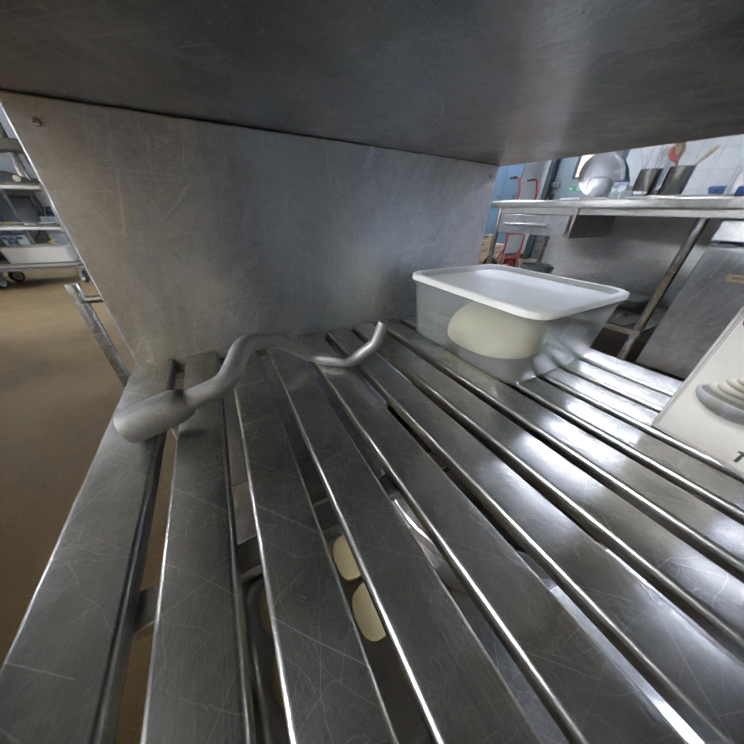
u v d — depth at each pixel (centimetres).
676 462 26.9
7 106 25.7
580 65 18.6
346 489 23.4
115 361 43.3
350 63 19.1
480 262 382.1
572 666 14.5
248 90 24.0
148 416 25.8
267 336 35.1
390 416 31.9
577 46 16.5
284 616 16.0
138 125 30.1
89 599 16.5
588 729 12.8
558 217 155.3
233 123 33.5
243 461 59.6
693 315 121.1
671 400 29.4
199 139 33.0
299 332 51.7
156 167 32.3
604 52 17.0
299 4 13.7
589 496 23.4
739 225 105.0
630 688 13.9
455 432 29.8
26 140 27.0
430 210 53.3
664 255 177.5
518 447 28.1
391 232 51.4
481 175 55.3
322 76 21.1
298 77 21.3
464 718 12.9
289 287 46.8
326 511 23.2
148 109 29.4
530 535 20.4
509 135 35.5
